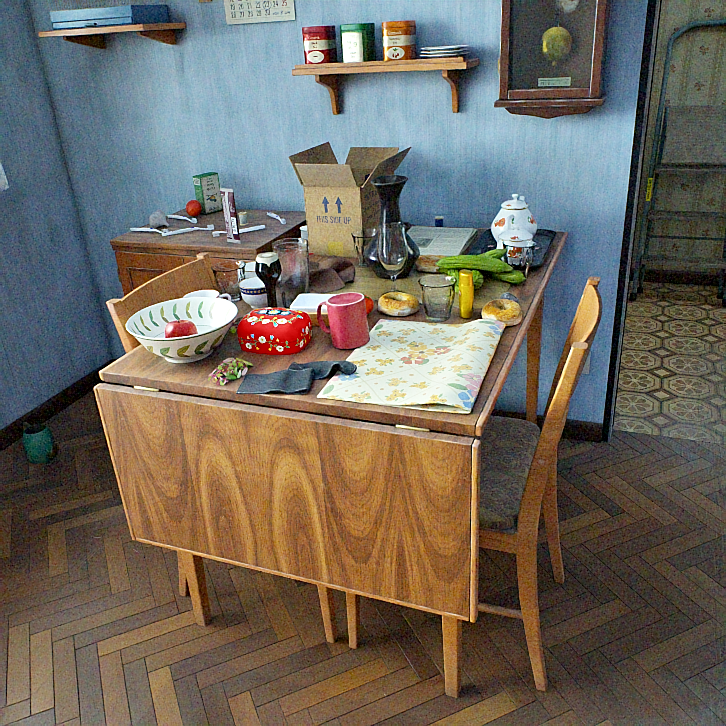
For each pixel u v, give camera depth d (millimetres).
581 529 2043
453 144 2201
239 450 1358
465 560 1269
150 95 2518
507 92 1950
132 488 1526
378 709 1547
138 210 2756
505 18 1872
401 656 1673
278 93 2339
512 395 2505
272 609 1832
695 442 2414
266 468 1352
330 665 1661
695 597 1784
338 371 1370
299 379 1340
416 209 2337
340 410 1257
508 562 1938
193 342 1390
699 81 3364
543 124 2080
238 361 1447
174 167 2611
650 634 1688
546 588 1842
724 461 2304
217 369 1373
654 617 1734
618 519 2074
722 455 2334
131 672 1676
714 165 3365
